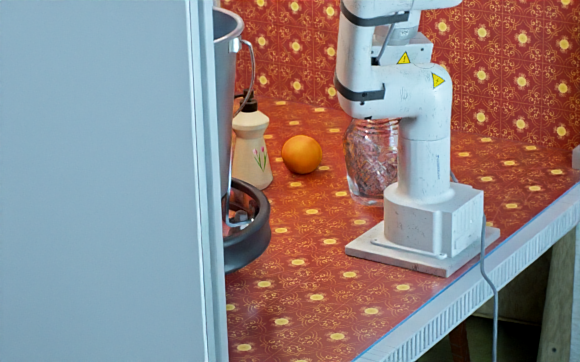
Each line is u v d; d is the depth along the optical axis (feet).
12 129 5.866
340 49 7.211
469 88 9.332
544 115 9.098
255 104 8.494
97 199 5.724
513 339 13.305
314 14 9.801
